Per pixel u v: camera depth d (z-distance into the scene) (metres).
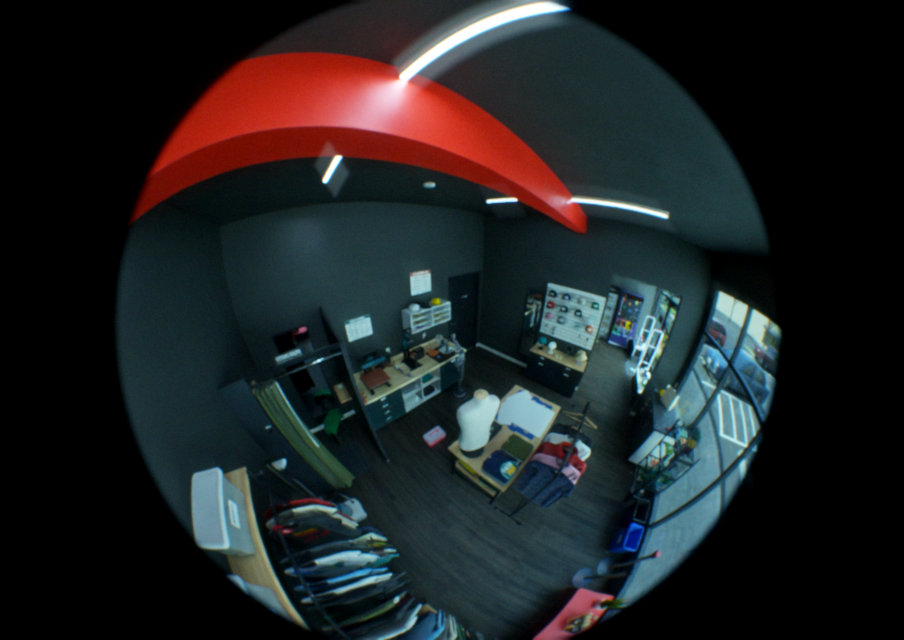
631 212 1.403
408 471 2.248
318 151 0.347
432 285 3.676
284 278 1.859
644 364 3.938
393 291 3.123
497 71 0.249
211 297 0.874
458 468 2.098
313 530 0.517
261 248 1.514
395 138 0.388
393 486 2.003
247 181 0.589
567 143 0.636
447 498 1.880
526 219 3.391
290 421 1.262
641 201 0.972
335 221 2.102
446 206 3.204
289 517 0.475
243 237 1.284
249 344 1.664
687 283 1.402
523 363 4.509
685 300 1.493
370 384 2.638
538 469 1.169
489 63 0.214
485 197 2.384
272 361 1.058
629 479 1.443
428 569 0.951
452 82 0.330
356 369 3.022
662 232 1.528
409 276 3.252
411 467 2.313
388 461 2.368
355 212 2.246
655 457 1.245
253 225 1.332
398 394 2.930
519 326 4.334
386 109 0.308
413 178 1.547
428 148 0.477
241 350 1.424
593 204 1.685
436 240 3.400
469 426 1.514
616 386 3.425
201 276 0.689
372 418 2.676
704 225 0.504
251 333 1.666
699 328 1.308
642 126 0.207
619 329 4.860
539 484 1.188
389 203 2.540
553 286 3.434
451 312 4.404
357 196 1.923
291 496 0.962
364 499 1.749
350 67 0.156
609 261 2.478
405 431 2.924
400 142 0.417
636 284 4.384
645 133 0.233
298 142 0.259
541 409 2.324
